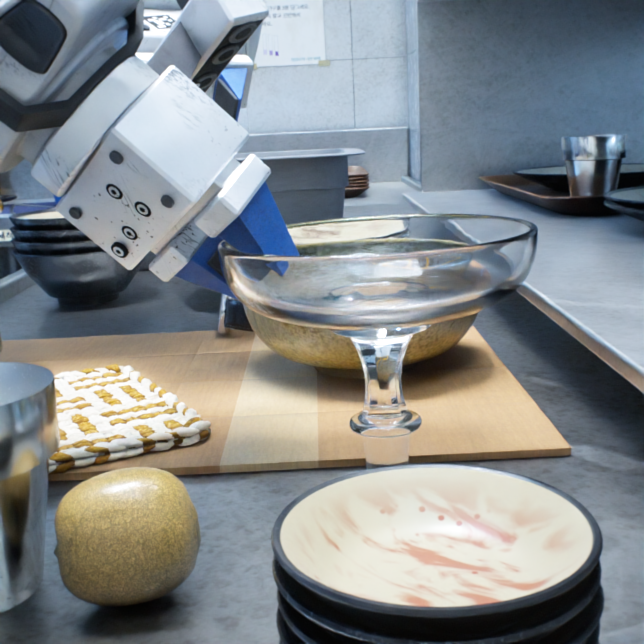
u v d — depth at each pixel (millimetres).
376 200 1912
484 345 627
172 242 412
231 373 586
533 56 1360
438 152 1389
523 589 232
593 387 534
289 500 393
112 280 861
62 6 307
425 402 506
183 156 367
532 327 693
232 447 449
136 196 377
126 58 375
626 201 769
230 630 293
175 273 423
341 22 2423
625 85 1372
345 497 268
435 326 518
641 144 1391
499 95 1372
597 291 557
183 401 530
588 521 236
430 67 1361
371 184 2428
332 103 2469
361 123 2482
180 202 367
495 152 1391
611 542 340
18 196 2493
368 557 254
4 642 292
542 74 1366
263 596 313
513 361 599
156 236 391
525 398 504
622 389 527
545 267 654
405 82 2460
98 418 481
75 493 300
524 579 237
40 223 823
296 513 252
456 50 1356
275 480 416
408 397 517
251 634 290
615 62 1364
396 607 198
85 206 398
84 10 308
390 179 2499
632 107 1379
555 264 666
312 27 2421
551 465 418
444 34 1351
